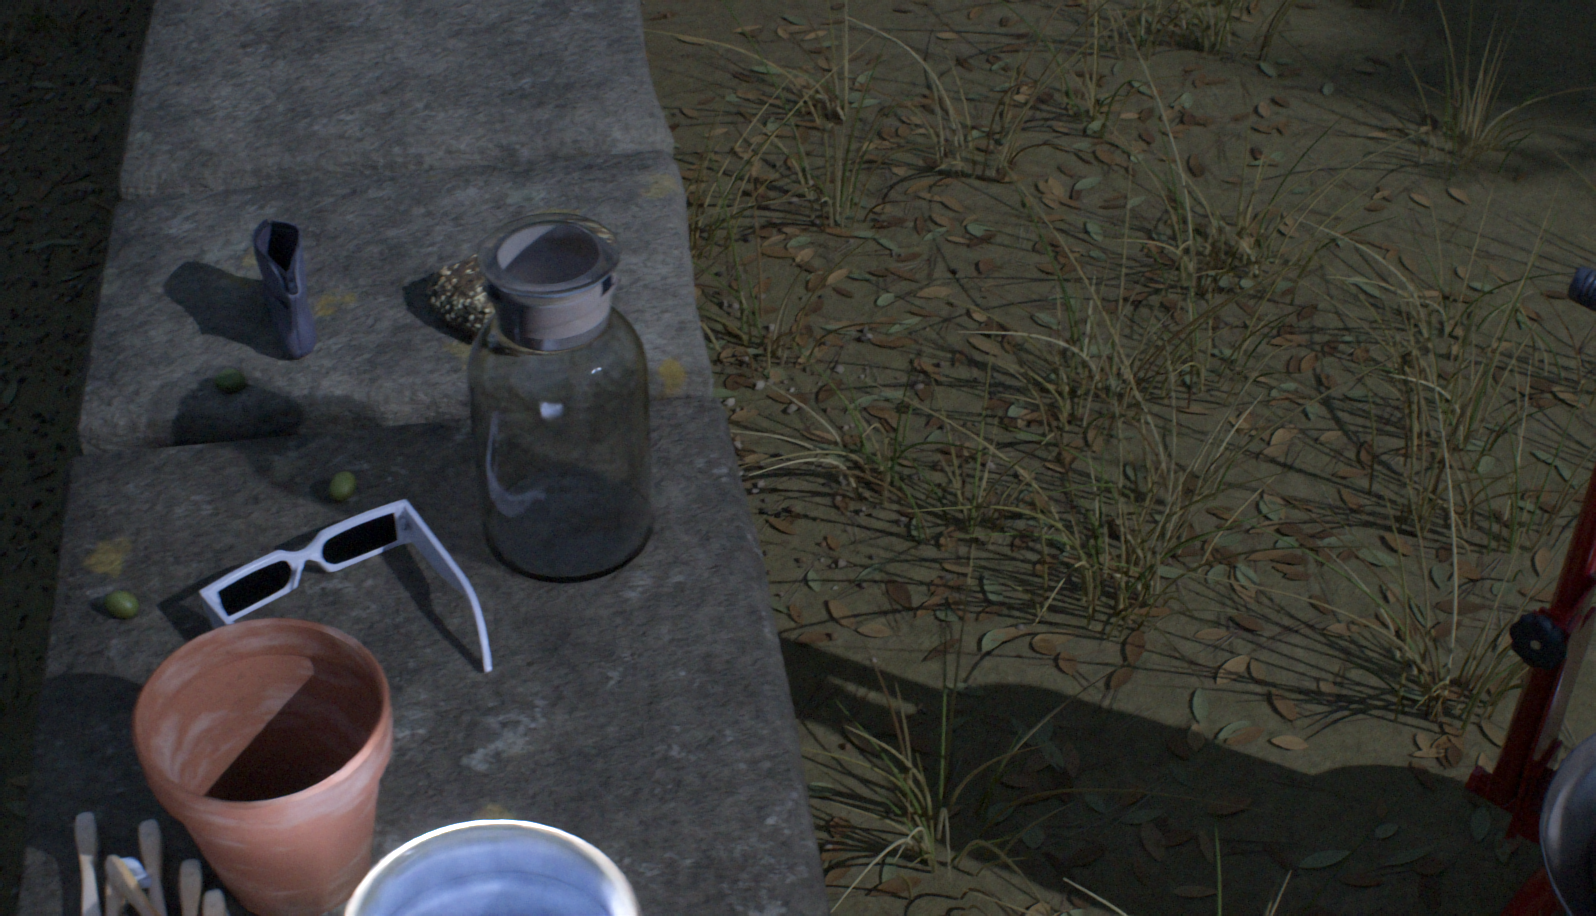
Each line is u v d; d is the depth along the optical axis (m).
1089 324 2.739
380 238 1.605
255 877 1.089
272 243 1.528
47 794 1.187
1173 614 2.290
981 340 2.709
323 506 1.378
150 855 1.135
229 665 1.134
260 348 1.502
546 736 1.232
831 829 2.112
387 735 1.079
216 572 1.330
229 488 1.389
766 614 1.317
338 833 1.082
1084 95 3.163
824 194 2.925
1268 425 2.593
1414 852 2.093
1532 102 2.910
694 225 2.820
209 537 1.354
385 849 1.166
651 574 1.335
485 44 1.827
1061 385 2.608
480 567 1.337
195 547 1.346
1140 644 2.311
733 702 1.255
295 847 1.069
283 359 1.492
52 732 1.223
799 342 2.701
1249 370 2.537
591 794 1.200
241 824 1.037
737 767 1.217
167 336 1.512
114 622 1.294
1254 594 2.371
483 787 1.202
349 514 1.372
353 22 1.858
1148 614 2.306
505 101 1.755
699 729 1.239
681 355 1.501
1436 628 2.331
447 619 1.302
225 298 1.547
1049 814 2.038
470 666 1.273
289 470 1.404
